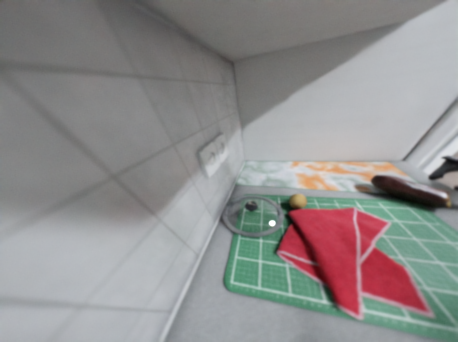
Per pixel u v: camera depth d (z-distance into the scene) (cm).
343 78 40.7
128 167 14.4
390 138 48.7
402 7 24.3
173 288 22.6
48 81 9.1
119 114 13.3
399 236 28.8
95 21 11.1
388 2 21.9
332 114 47.9
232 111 46.2
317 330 19.4
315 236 28.7
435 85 37.2
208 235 34.2
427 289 21.4
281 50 39.8
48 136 9.2
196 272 28.0
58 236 9.9
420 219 31.5
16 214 8.2
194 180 26.6
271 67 43.0
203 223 31.2
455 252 25.1
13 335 8.4
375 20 28.4
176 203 22.0
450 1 28.5
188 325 21.5
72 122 10.2
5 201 7.9
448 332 17.7
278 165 62.7
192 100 24.4
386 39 33.9
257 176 56.8
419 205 34.7
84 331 11.7
